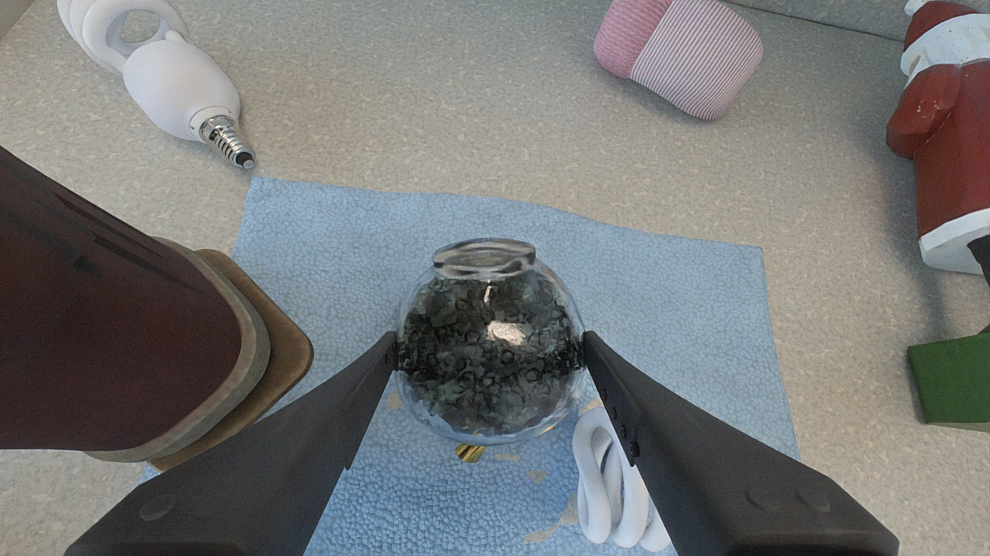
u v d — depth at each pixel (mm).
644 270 217
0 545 149
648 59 232
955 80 228
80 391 94
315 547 159
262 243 200
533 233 218
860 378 210
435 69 254
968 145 217
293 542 71
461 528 166
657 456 84
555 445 181
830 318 221
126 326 95
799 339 215
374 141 230
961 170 214
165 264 123
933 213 221
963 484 197
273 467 72
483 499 171
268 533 63
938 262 229
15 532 151
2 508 153
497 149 237
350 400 98
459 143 236
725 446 79
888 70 301
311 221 206
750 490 66
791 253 234
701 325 210
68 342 84
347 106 236
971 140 216
